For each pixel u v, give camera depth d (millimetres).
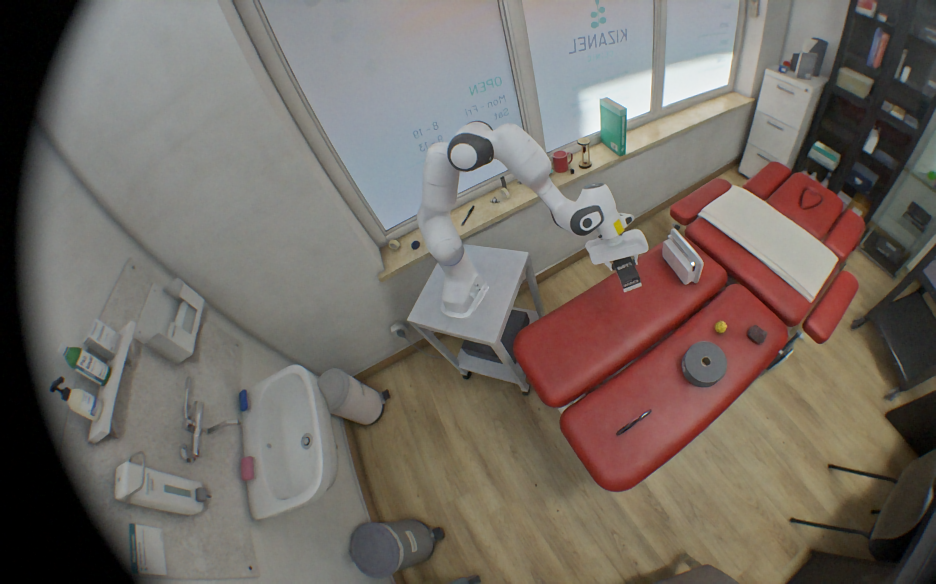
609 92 1650
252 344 1121
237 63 589
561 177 1645
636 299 1197
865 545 647
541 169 820
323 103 969
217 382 790
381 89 1064
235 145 723
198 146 639
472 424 1546
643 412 916
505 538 1132
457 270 1091
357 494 1208
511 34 1158
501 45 1194
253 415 830
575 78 1486
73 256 316
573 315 1199
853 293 996
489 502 1260
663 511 1116
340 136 1087
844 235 1179
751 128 2191
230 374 881
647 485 1216
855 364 1296
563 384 1027
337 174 1152
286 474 772
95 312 363
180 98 523
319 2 733
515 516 1203
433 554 1085
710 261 1258
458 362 1577
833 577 511
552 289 2061
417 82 1124
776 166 1564
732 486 1112
